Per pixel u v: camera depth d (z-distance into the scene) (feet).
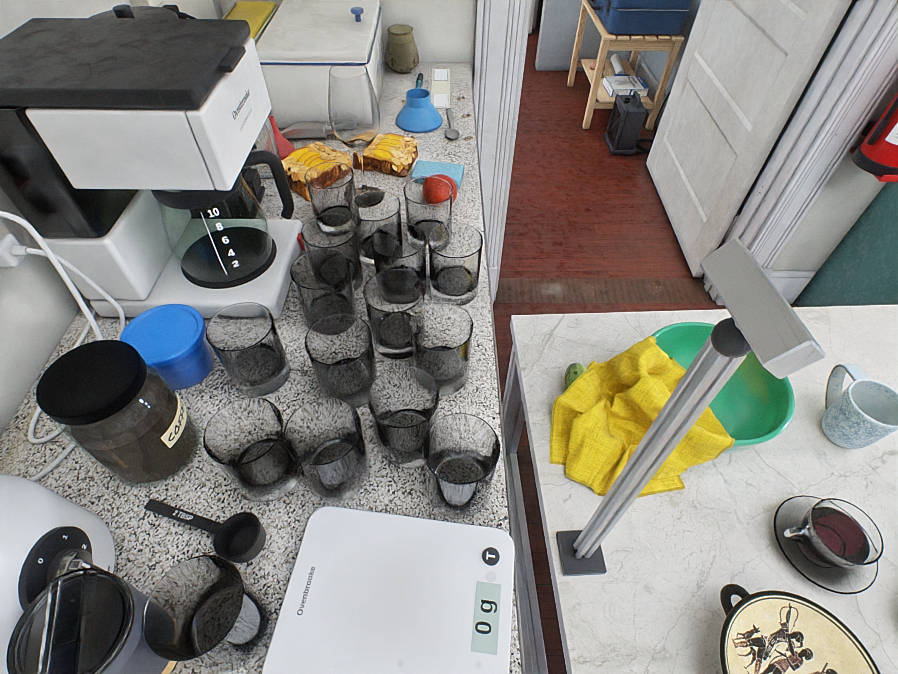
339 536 1.688
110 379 1.565
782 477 2.593
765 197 5.590
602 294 6.732
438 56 4.281
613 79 9.497
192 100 1.554
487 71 4.333
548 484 2.552
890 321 3.311
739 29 5.964
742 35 5.897
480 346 2.300
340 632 1.507
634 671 2.041
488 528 1.713
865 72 4.357
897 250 5.165
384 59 4.105
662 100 9.434
